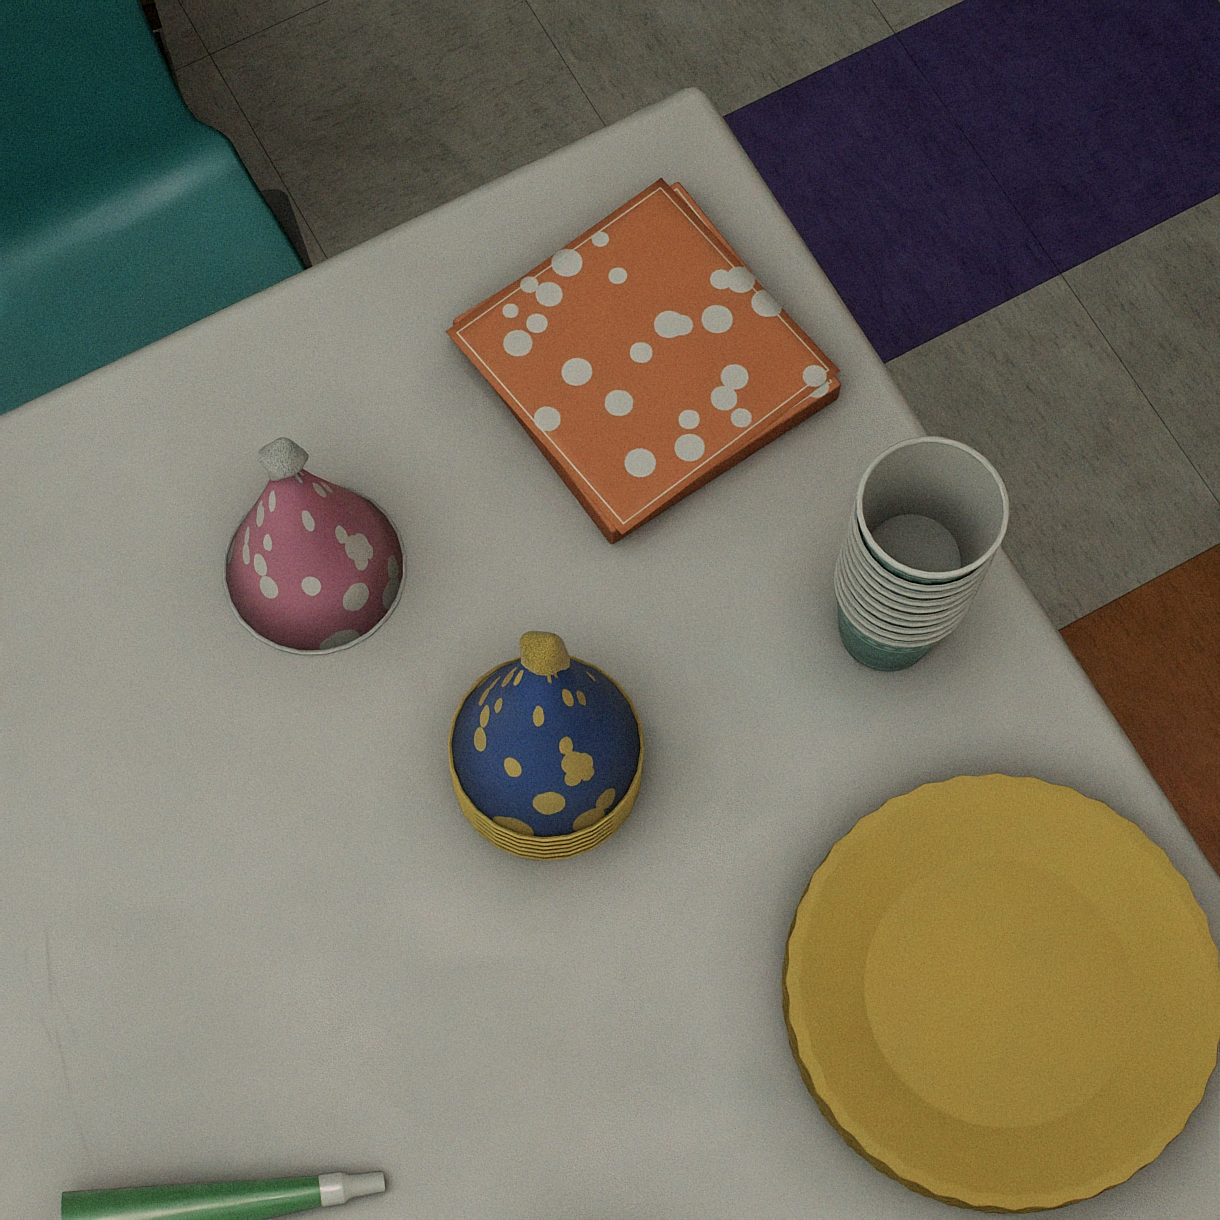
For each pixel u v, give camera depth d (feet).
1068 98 7.586
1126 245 7.409
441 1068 4.122
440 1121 4.092
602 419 4.462
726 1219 4.040
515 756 3.928
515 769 3.958
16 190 5.623
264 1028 4.143
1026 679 4.372
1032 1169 3.961
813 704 4.352
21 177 5.603
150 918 4.207
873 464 3.845
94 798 4.281
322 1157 4.069
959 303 7.335
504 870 4.242
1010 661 4.383
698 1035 4.145
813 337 4.604
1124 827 4.141
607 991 4.170
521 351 4.508
